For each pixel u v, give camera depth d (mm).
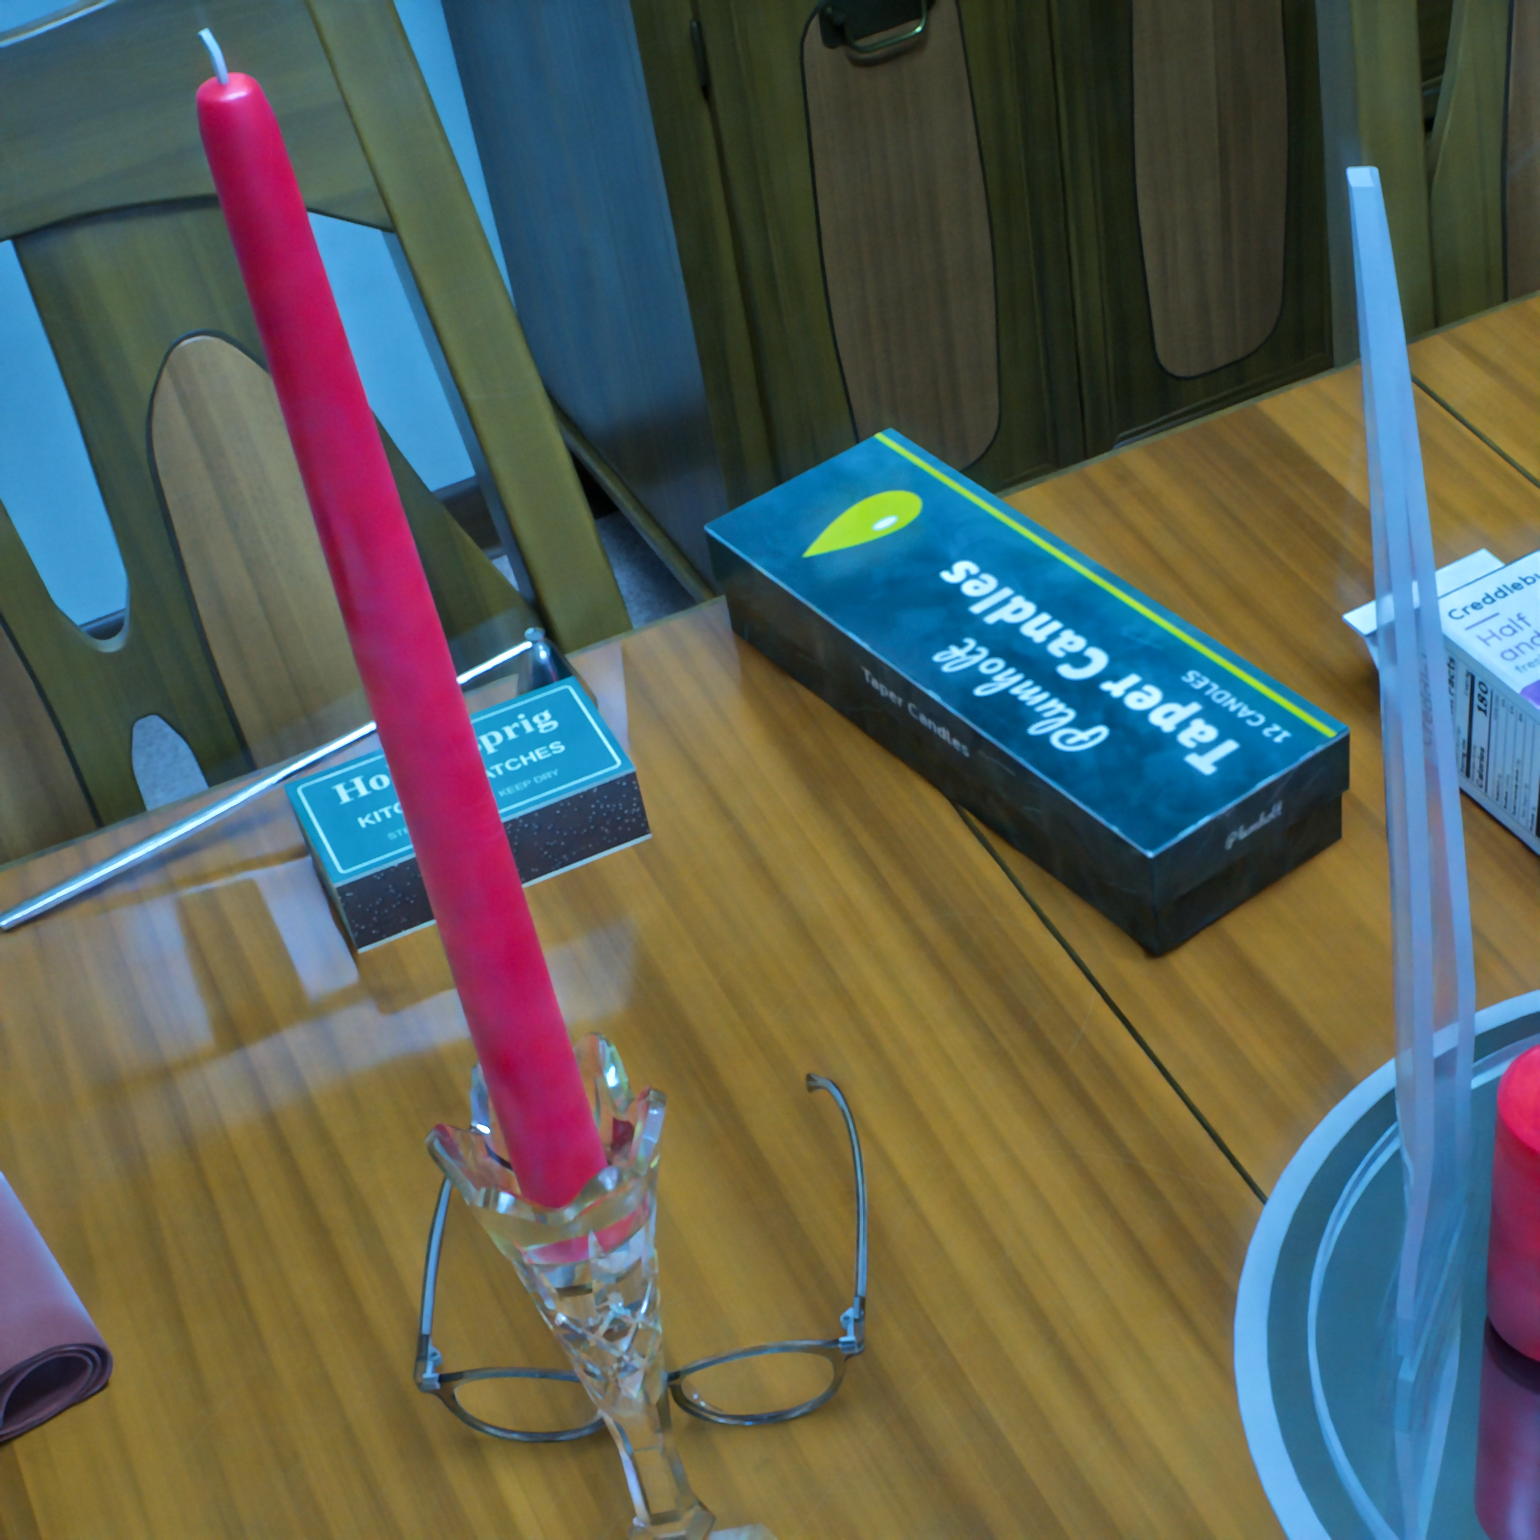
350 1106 998
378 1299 934
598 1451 882
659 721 1133
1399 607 685
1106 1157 946
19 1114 1012
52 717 1124
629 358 2098
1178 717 1019
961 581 1088
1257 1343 880
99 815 1151
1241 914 1023
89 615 2342
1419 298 1327
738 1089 985
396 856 1036
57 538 2285
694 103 1813
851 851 1067
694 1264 931
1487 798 1040
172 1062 1023
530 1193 669
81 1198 980
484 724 1086
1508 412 1224
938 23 1847
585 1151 663
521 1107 645
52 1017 1046
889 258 1941
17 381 2187
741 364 1954
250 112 474
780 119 1835
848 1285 919
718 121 1811
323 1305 935
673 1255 935
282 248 491
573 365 2259
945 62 1867
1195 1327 893
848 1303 913
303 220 492
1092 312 2051
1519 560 1038
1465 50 1292
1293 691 1023
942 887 1048
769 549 1115
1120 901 1011
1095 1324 897
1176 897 993
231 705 1154
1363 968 997
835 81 1836
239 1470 890
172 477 1101
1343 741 1008
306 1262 949
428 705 563
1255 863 1017
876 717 1098
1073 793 995
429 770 573
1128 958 1012
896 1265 923
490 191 2267
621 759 1063
